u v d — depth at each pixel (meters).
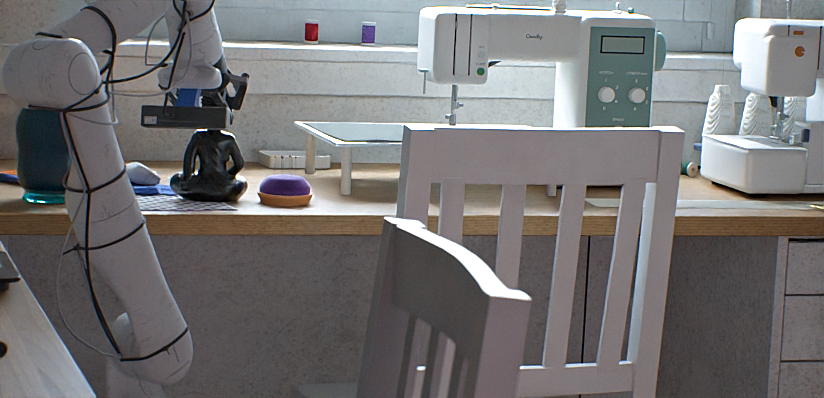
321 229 3.349
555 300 3.157
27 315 2.492
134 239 2.986
